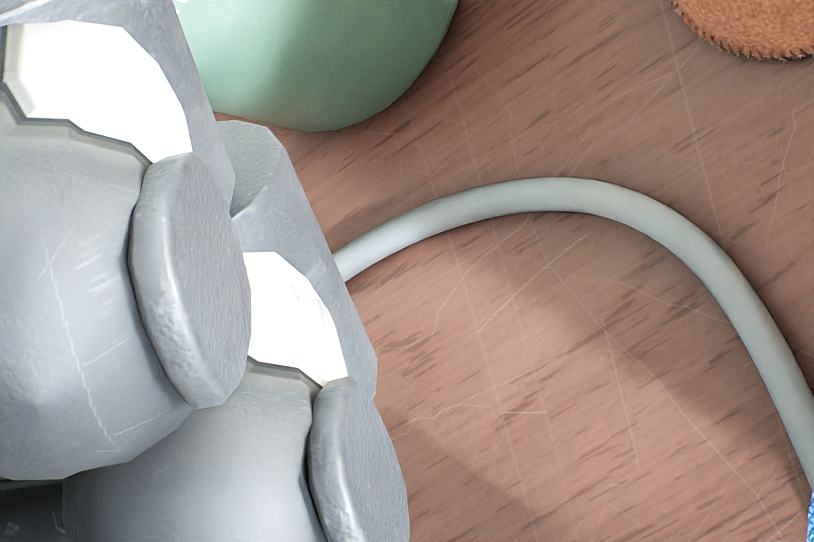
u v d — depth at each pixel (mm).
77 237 77
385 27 337
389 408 360
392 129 365
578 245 334
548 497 334
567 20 340
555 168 339
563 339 335
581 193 326
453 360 350
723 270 307
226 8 303
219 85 325
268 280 109
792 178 308
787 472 304
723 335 314
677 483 317
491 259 347
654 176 325
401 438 357
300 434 95
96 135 82
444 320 353
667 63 325
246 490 93
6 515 136
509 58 348
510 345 342
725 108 317
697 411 316
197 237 80
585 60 337
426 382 354
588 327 331
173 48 101
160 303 76
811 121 306
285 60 325
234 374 82
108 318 77
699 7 309
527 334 340
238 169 116
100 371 77
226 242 85
